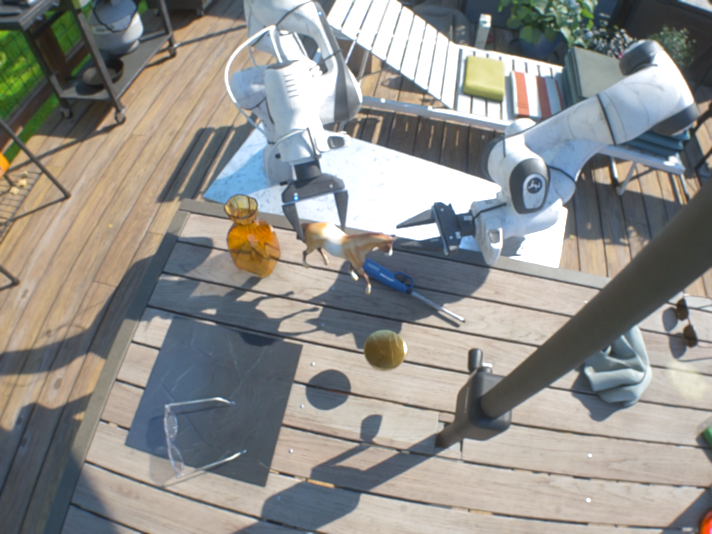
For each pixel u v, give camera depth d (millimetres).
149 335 895
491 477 780
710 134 2512
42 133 2250
